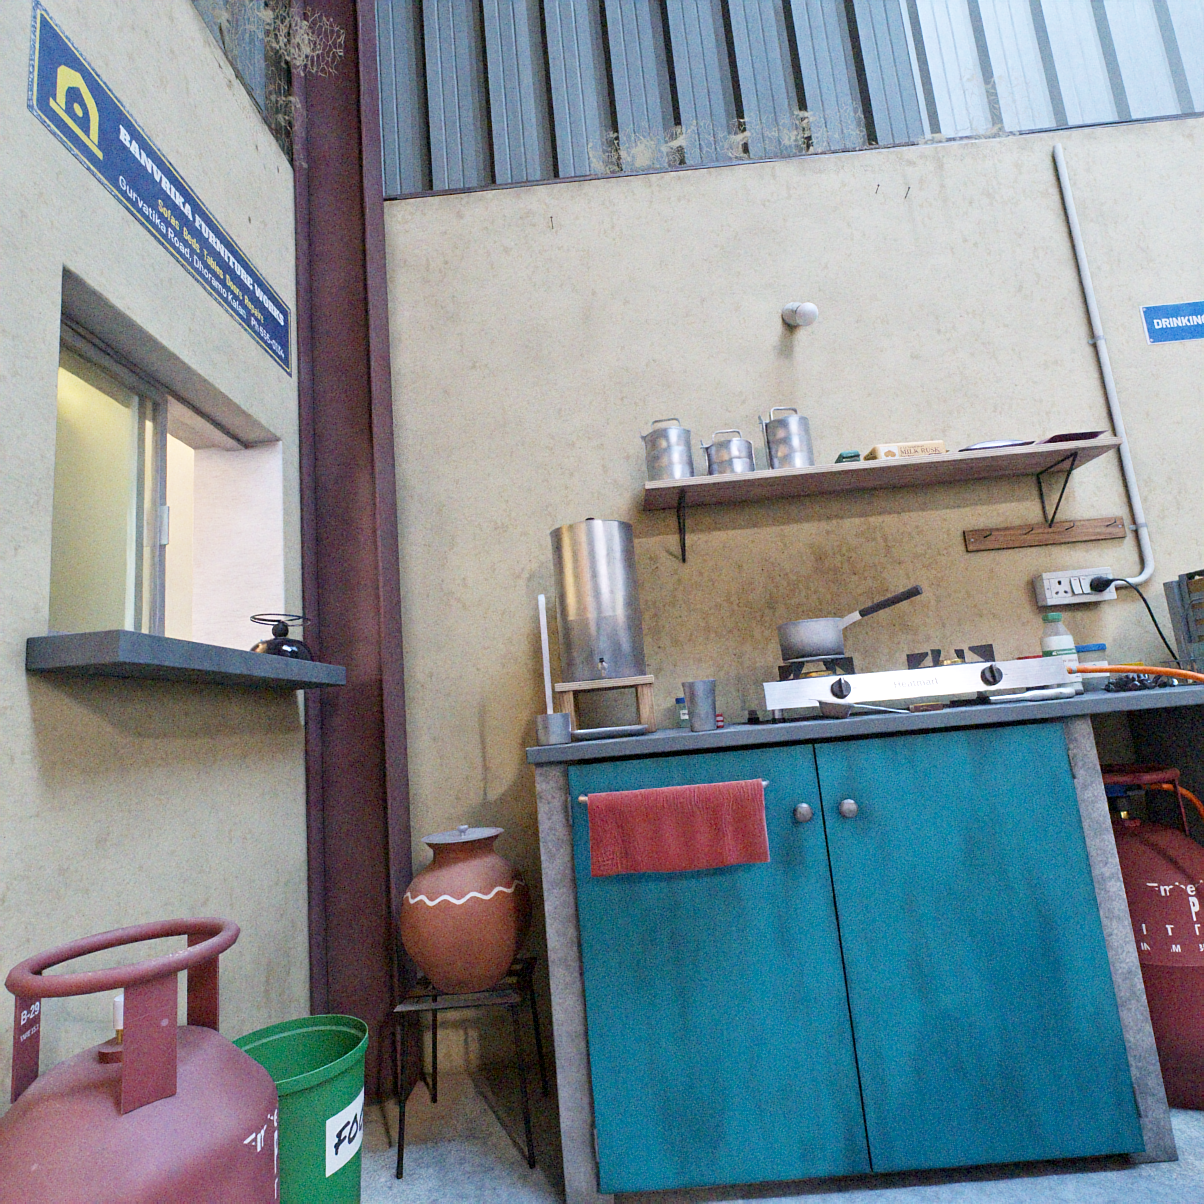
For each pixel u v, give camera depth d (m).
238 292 1.612
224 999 1.310
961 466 1.818
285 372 1.826
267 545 1.724
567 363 2.046
